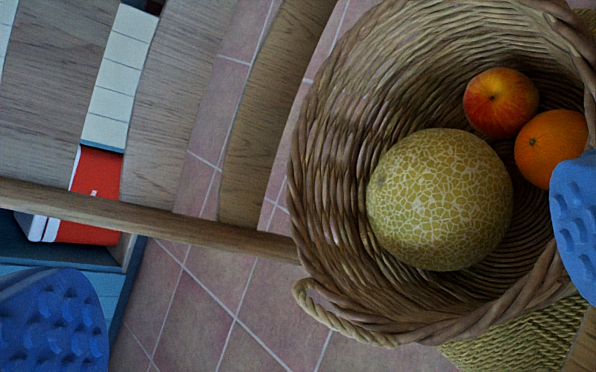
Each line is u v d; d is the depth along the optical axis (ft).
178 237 2.073
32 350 0.188
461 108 2.112
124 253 6.810
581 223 0.199
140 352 6.647
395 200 1.692
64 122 1.862
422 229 1.651
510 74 1.769
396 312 1.669
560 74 1.834
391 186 1.710
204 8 1.968
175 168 2.079
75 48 1.827
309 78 5.198
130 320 6.979
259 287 5.196
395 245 1.743
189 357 5.853
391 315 1.640
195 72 2.034
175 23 1.943
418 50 1.939
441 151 1.665
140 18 5.909
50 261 6.239
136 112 1.967
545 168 1.601
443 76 2.029
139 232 2.006
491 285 1.897
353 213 2.062
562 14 1.303
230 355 5.339
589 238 0.197
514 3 1.509
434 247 1.666
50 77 1.813
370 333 1.481
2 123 1.767
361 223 2.047
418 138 1.745
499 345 1.868
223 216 2.200
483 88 1.807
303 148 1.958
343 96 1.983
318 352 4.490
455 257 1.688
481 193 1.620
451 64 1.973
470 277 1.961
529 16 1.515
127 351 6.894
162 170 2.054
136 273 7.085
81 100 1.876
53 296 0.205
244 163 2.216
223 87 6.315
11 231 6.670
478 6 1.663
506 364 1.841
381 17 1.773
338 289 1.714
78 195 1.890
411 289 1.877
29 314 0.192
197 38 1.996
